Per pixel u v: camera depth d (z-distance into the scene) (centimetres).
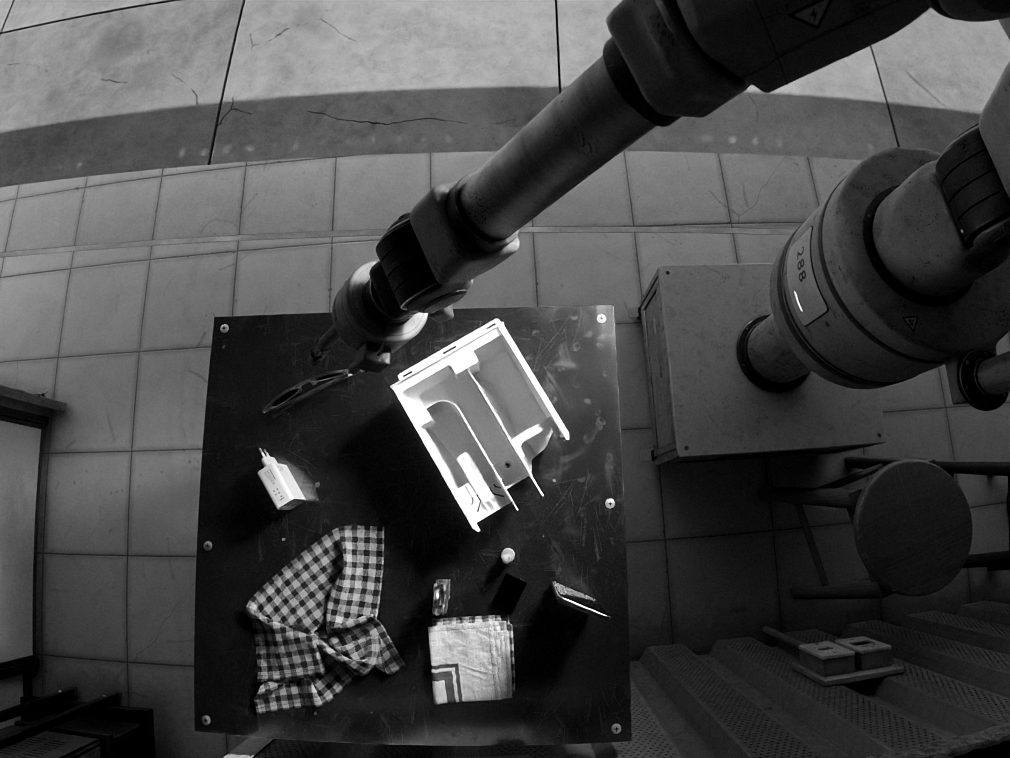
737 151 190.0
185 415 173.3
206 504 93.5
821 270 85.6
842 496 126.3
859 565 160.3
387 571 90.9
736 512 164.6
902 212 73.9
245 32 205.3
